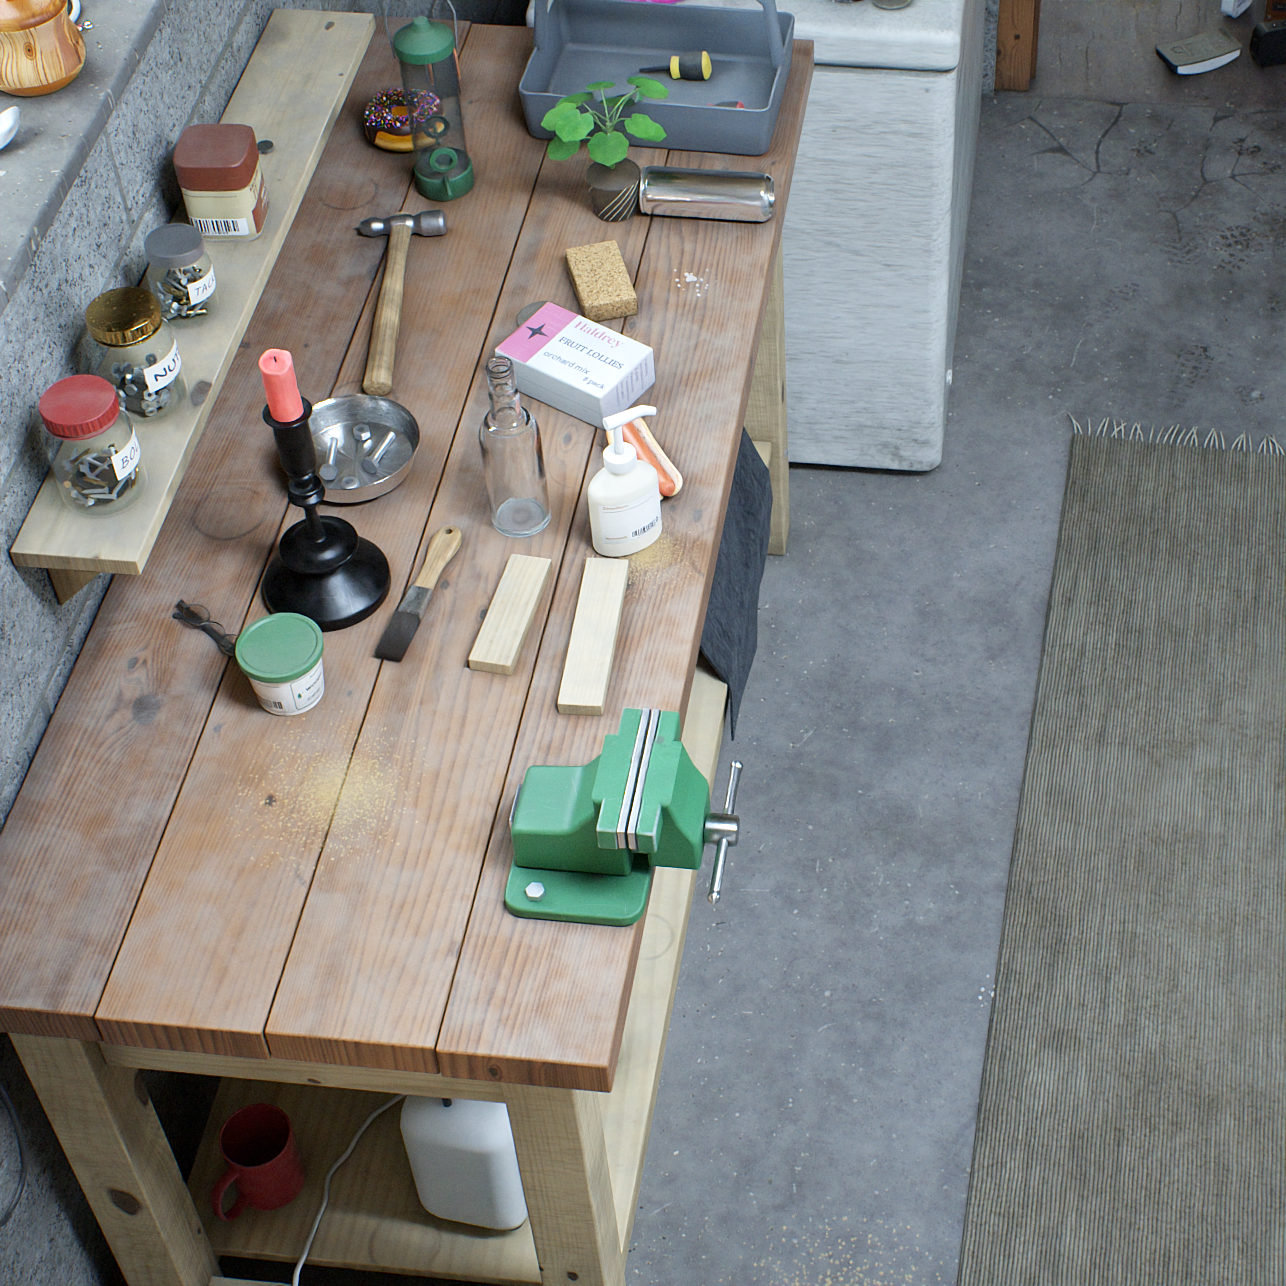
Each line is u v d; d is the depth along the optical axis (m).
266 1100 2.728
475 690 2.317
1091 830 3.280
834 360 3.589
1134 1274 2.818
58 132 2.223
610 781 2.074
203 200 2.460
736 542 3.301
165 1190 2.428
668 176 2.797
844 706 3.452
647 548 2.448
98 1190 2.377
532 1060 2.026
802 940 3.167
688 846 2.095
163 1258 2.473
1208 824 3.282
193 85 2.572
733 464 2.575
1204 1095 2.986
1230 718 3.416
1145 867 3.232
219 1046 2.072
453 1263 2.582
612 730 2.278
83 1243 2.506
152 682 2.332
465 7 3.725
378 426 2.568
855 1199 2.899
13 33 2.203
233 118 2.657
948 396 3.846
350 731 2.283
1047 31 4.656
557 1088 2.123
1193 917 3.171
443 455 2.552
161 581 2.428
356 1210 2.629
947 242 3.420
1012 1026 3.061
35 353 2.215
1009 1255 2.838
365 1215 2.624
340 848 2.185
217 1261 2.616
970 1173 2.921
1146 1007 3.077
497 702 2.306
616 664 2.337
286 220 2.533
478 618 2.384
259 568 2.438
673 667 2.333
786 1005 3.096
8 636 2.204
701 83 3.018
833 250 3.435
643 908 2.122
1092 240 4.196
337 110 2.685
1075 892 3.205
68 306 2.282
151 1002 2.072
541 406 2.604
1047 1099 2.985
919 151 3.288
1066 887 3.211
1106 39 4.633
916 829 3.293
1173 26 4.661
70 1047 2.175
